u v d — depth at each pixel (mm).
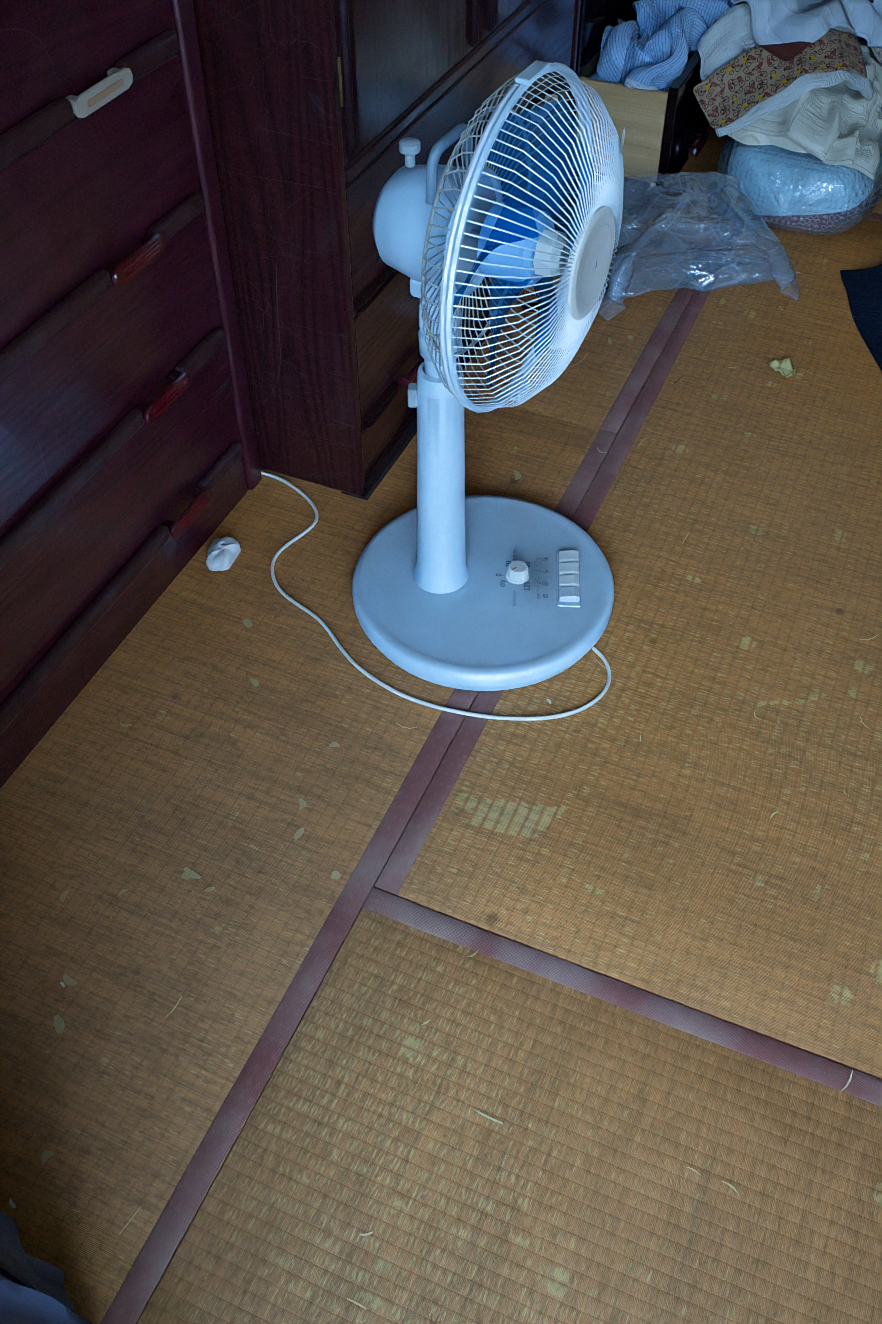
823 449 1772
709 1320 974
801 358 1936
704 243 2192
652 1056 1133
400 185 1120
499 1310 981
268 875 1272
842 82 2098
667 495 1699
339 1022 1157
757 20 2023
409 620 1472
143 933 1224
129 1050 1138
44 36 1047
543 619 1471
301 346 1530
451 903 1248
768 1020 1157
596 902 1248
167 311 1368
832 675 1464
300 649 1497
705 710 1427
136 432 1385
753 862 1281
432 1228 1026
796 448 1773
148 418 1360
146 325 1337
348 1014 1163
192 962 1202
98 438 1318
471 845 1297
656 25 2089
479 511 1612
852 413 1834
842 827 1311
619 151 1115
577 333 1154
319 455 1660
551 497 1696
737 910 1241
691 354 1942
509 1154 1070
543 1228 1026
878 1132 1080
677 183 2361
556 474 1731
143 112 1213
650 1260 1007
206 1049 1139
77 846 1297
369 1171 1060
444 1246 1016
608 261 1144
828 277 2112
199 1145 1075
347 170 1347
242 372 1567
